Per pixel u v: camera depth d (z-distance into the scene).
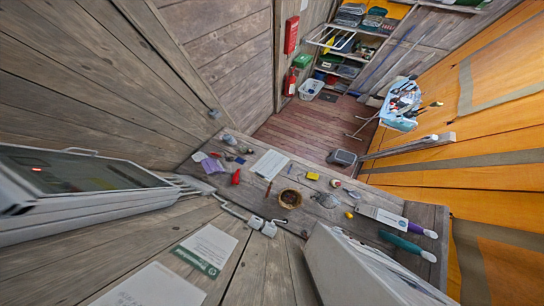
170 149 0.862
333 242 0.451
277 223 0.854
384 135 1.908
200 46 0.705
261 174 1.004
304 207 0.905
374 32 1.655
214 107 0.967
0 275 0.172
